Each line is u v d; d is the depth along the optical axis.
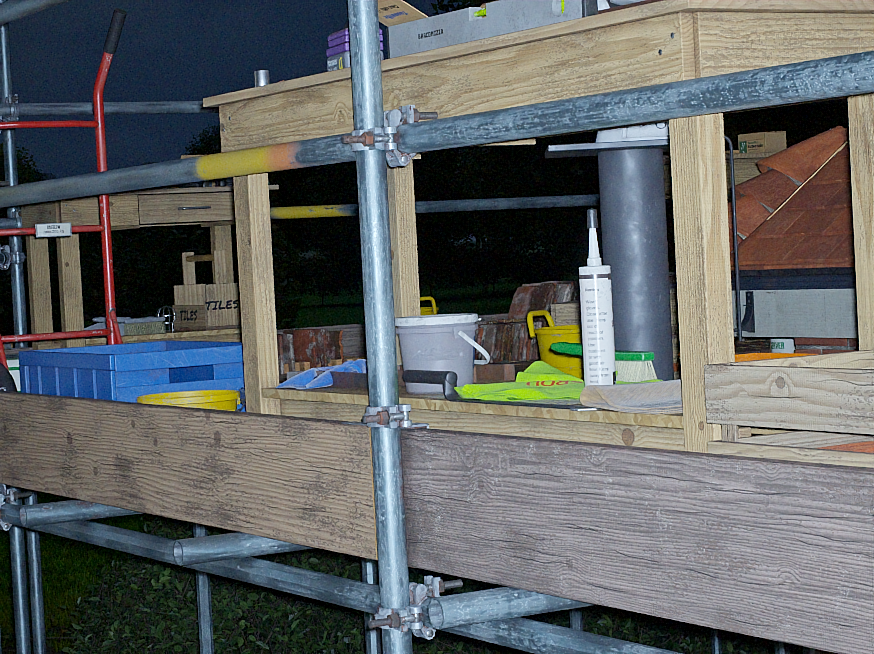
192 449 4.232
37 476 5.013
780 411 2.781
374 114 3.452
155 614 9.929
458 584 3.557
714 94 2.752
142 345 5.452
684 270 3.034
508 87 3.358
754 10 3.003
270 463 3.931
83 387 4.970
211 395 4.798
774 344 7.643
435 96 3.551
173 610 9.884
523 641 3.235
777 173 5.914
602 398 3.305
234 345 4.943
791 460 2.769
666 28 2.997
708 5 2.942
